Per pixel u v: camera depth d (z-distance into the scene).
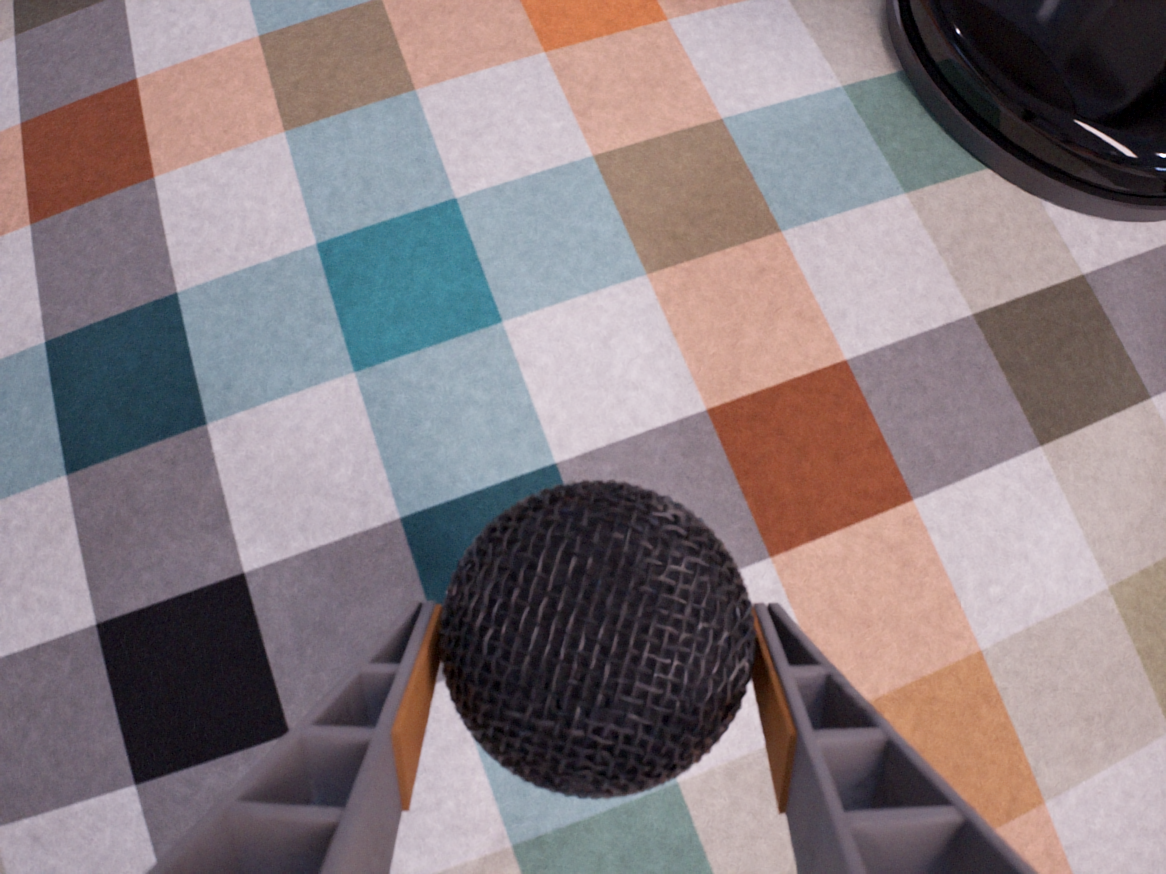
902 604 0.288
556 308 0.319
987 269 0.327
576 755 0.109
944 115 0.341
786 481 0.300
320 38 0.356
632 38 0.358
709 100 0.348
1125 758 0.272
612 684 0.108
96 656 0.278
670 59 0.355
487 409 0.307
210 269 0.322
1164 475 0.303
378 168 0.336
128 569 0.287
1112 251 0.331
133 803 0.264
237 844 0.089
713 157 0.340
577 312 0.318
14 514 0.292
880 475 0.301
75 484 0.296
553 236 0.328
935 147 0.344
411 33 0.357
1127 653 0.283
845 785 0.103
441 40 0.356
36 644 0.278
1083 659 0.282
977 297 0.323
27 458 0.298
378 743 0.100
